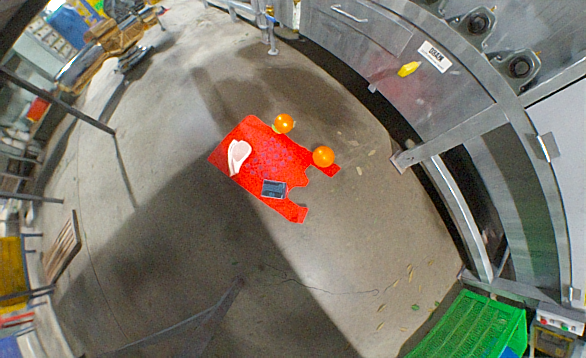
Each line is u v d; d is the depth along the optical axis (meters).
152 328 0.394
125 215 0.508
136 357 0.335
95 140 0.609
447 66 0.194
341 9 0.290
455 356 0.219
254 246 0.492
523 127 0.105
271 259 0.482
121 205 0.517
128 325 0.382
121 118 0.634
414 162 0.457
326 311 0.437
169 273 0.461
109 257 0.458
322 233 0.501
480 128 0.198
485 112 0.171
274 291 0.457
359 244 0.490
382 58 0.325
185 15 0.946
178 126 0.599
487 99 0.155
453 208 0.375
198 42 0.766
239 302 0.446
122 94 0.687
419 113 0.340
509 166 0.177
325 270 0.472
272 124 0.569
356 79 0.656
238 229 0.504
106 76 0.783
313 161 0.548
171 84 0.669
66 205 0.508
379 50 0.313
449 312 0.375
